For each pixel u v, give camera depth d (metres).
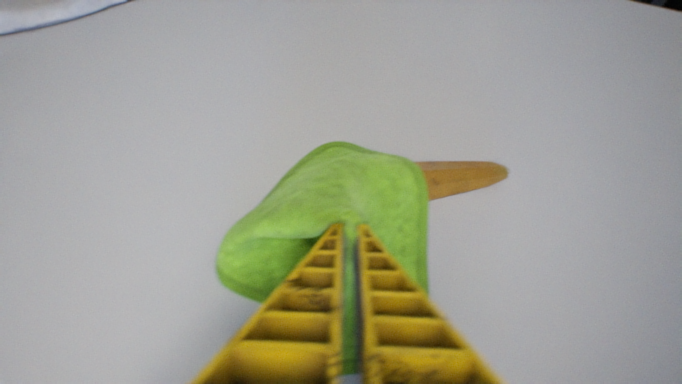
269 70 0.305
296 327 0.115
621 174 0.280
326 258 0.150
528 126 0.297
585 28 0.365
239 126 0.275
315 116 0.285
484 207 0.257
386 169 0.223
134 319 0.205
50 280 0.212
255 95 0.291
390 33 0.339
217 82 0.294
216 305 0.212
